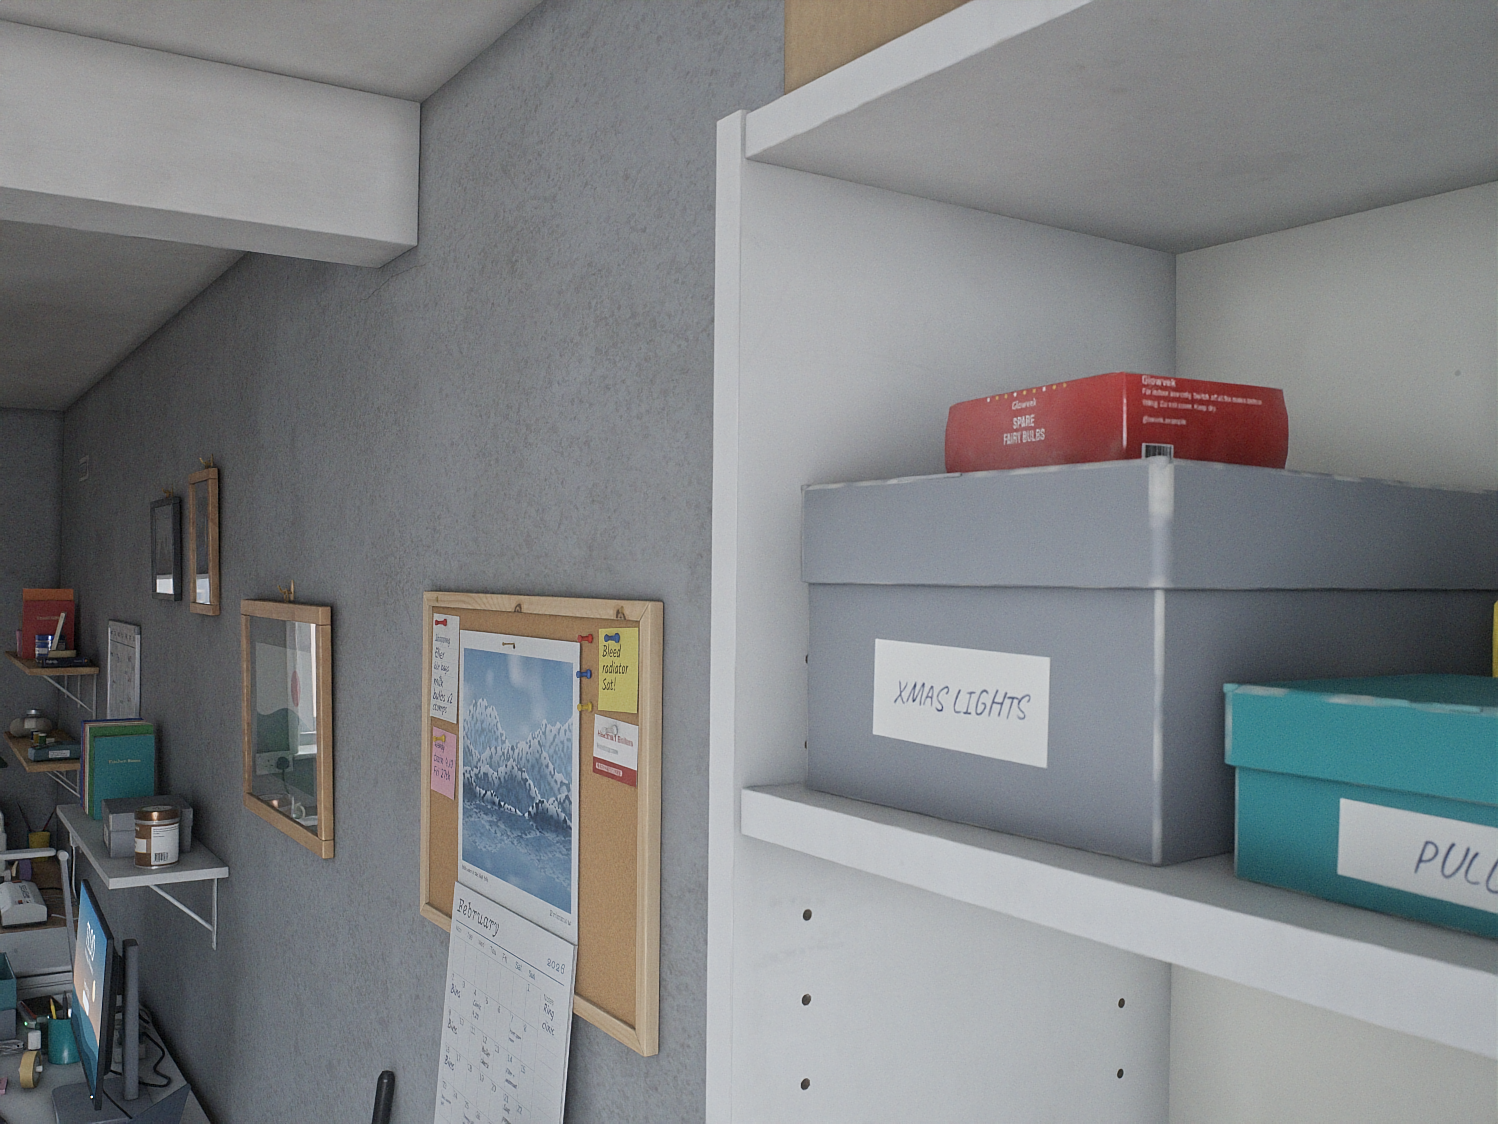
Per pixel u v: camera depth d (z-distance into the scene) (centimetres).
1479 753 30.5
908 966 57.0
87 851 270.9
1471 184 54.2
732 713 52.3
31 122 146.9
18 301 301.5
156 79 154.4
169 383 320.7
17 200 150.9
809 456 54.4
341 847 195.3
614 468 125.0
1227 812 40.2
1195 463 39.1
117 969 248.6
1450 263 55.3
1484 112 45.8
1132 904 35.9
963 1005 58.8
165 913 314.0
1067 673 41.3
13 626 503.3
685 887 112.8
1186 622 39.1
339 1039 195.1
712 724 53.5
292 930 217.7
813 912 54.3
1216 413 45.9
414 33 149.9
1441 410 55.5
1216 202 57.7
